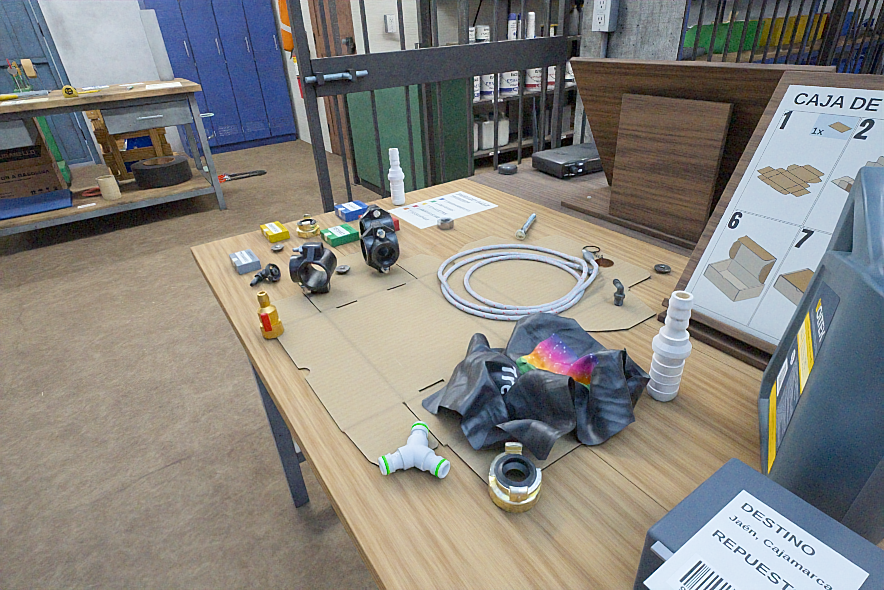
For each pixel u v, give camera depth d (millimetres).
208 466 1503
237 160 4976
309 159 4857
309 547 1253
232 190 4061
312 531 1292
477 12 4094
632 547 399
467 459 483
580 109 1915
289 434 1244
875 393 315
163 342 2119
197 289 2537
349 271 861
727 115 758
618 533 410
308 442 518
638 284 774
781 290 580
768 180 609
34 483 1480
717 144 784
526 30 4243
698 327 643
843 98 565
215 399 1774
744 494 350
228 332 2162
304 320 726
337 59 1400
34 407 1787
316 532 1289
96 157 5116
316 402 572
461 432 515
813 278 421
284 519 1328
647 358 611
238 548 1261
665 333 511
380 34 3723
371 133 3490
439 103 1655
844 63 2864
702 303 644
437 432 517
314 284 775
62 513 1381
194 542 1282
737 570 304
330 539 1270
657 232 919
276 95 5360
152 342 2123
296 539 1275
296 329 705
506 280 802
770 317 584
